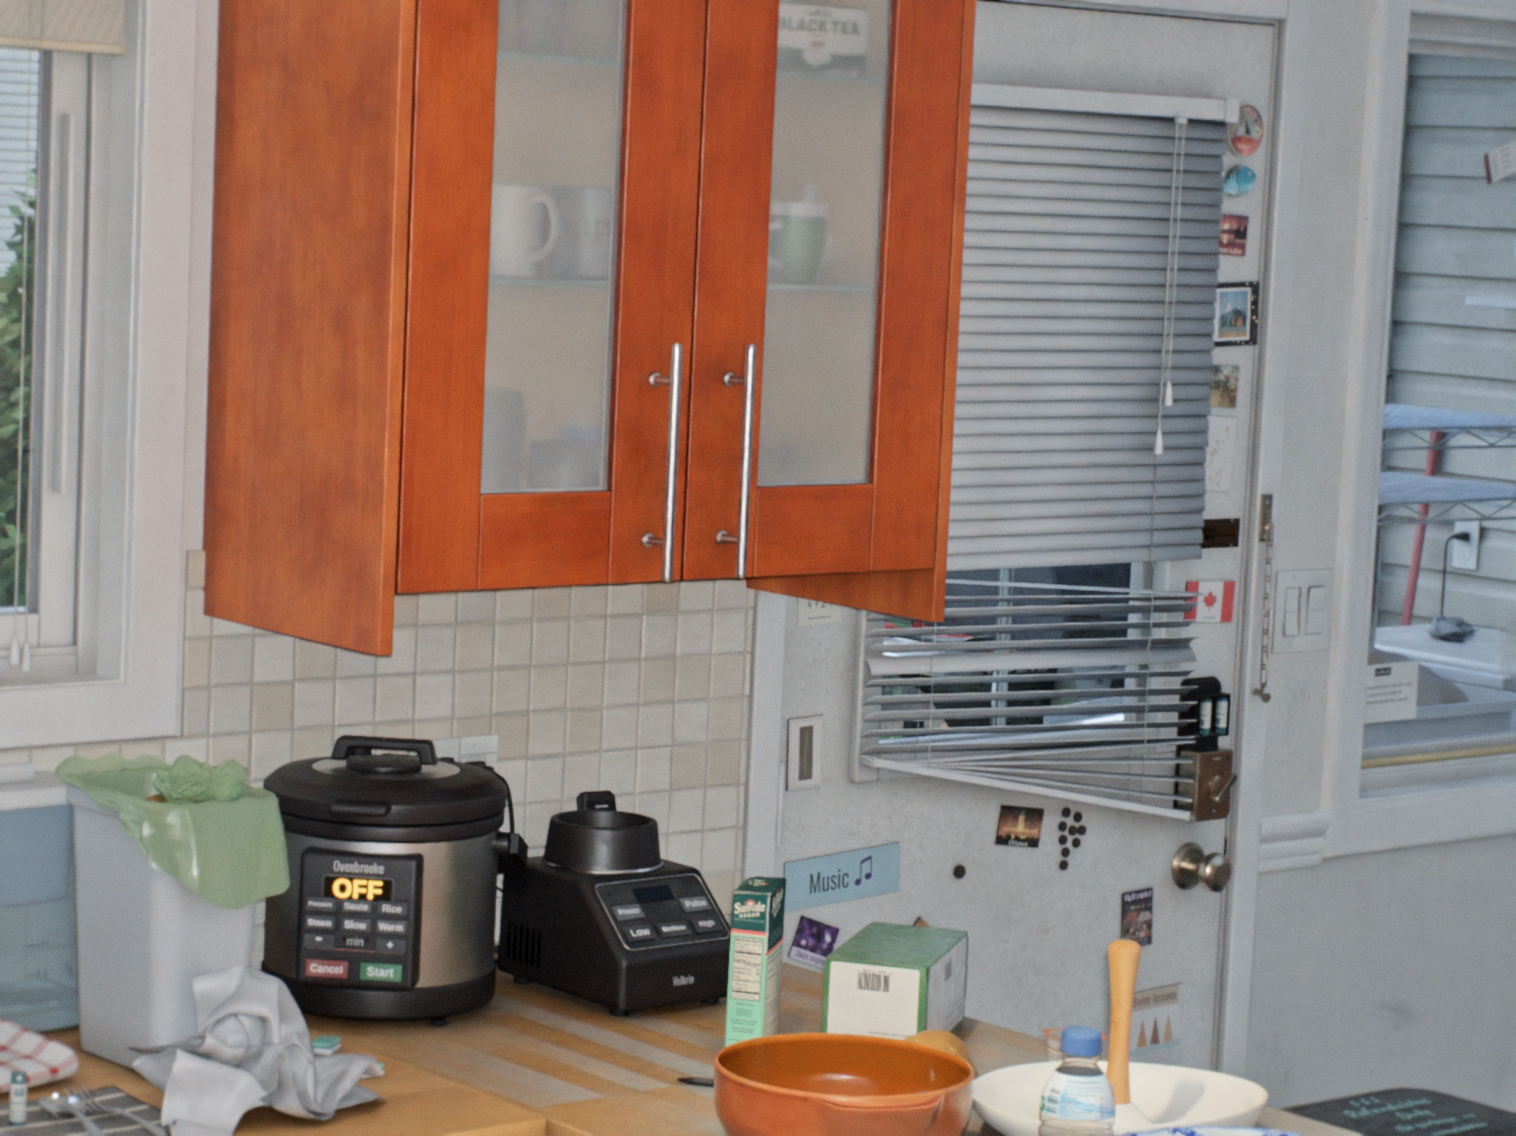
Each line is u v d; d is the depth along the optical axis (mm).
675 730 4422
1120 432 4812
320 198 3781
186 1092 3425
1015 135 4633
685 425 3949
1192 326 4876
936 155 4137
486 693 4235
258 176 3868
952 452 4206
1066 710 4814
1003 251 4645
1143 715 4995
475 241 3748
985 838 4784
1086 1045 3065
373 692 4134
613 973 3939
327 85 3764
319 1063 3564
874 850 4658
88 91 3898
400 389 3710
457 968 3882
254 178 3874
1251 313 4990
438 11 3688
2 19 3758
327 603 3796
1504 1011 5517
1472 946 5451
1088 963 4933
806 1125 3323
